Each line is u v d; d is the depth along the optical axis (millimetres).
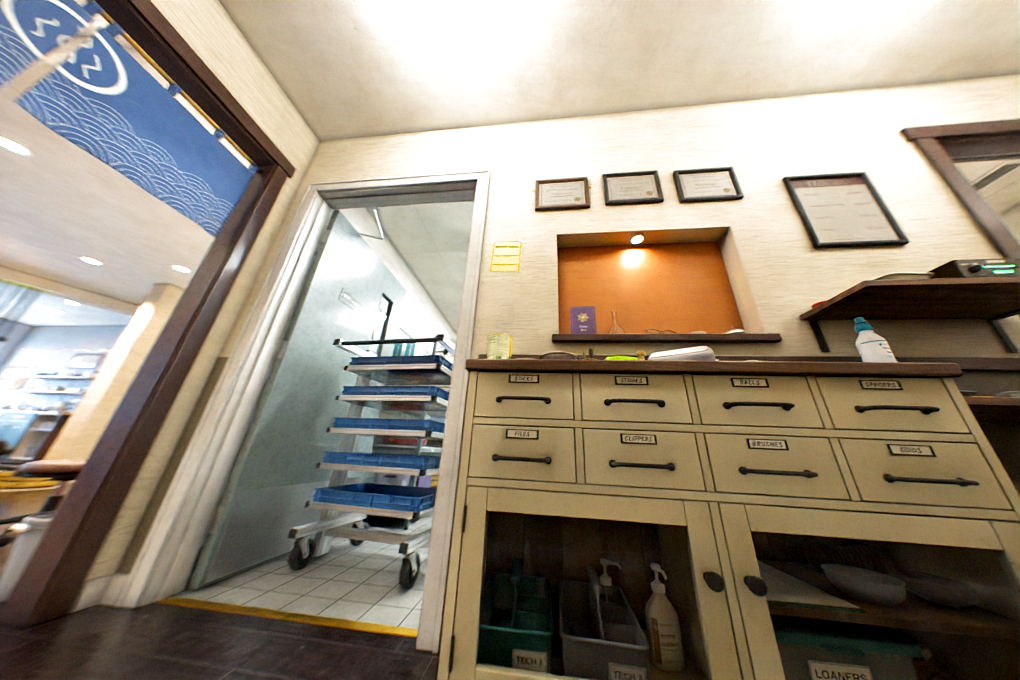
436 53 1520
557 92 1658
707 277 1348
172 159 1251
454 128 1869
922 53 1432
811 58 1469
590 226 1422
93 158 2488
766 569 741
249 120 1500
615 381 736
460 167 1712
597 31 1413
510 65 1552
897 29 1358
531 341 1215
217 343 1372
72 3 984
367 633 913
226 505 1220
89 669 720
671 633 667
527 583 860
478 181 1622
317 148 1963
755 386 693
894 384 661
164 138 1225
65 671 710
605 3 1325
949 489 576
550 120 1789
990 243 1152
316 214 1756
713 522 600
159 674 715
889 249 1191
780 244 1260
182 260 3860
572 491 652
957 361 987
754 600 545
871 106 1521
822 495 596
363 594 1152
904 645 548
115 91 1084
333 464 1466
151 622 913
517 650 591
